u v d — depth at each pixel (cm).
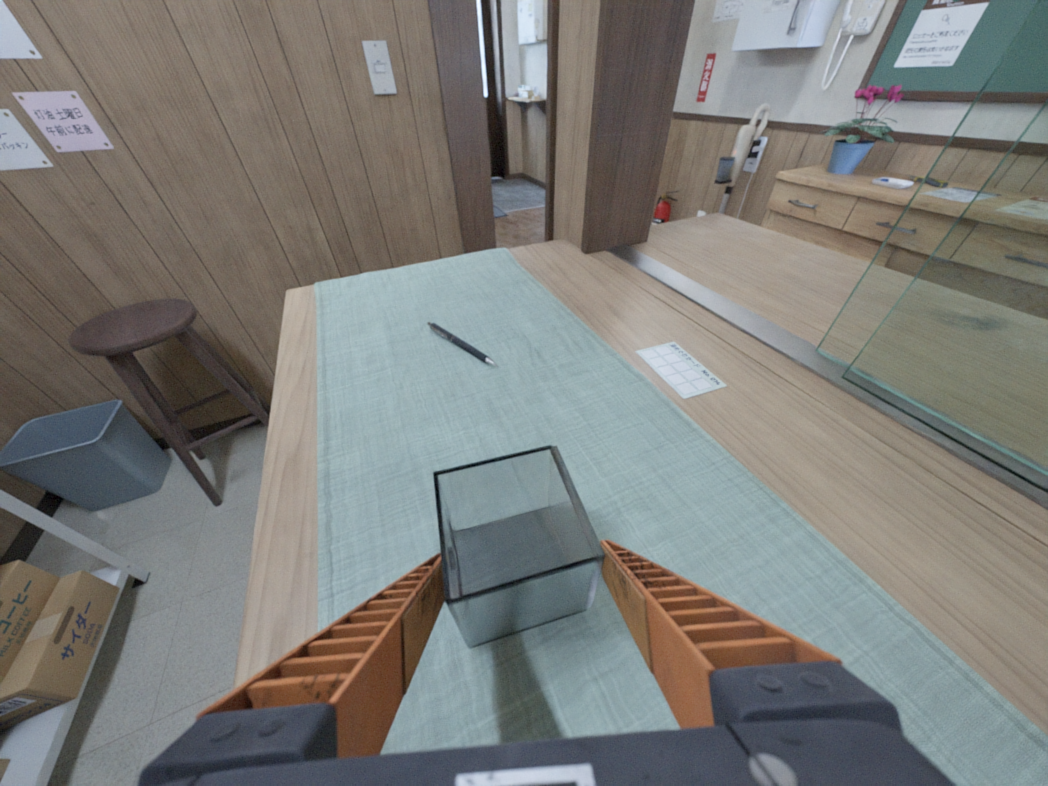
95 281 116.5
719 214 82.0
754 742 5.9
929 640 21.4
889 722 7.1
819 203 169.3
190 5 92.4
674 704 10.5
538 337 46.3
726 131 237.3
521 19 398.0
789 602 22.9
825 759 5.6
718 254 65.1
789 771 5.3
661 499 28.6
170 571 118.7
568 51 56.5
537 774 5.6
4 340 116.7
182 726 90.4
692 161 266.3
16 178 98.1
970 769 17.6
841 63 177.4
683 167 274.8
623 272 60.7
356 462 32.2
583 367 41.2
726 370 40.6
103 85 94.5
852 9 166.8
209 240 121.4
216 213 117.9
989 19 136.5
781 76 201.2
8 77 88.6
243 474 146.7
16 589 86.0
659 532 26.5
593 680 20.4
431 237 148.7
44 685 81.9
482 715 19.3
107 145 100.4
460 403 37.6
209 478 145.7
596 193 60.3
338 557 26.0
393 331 48.4
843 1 170.9
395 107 119.6
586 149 59.3
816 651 8.7
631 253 65.6
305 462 32.6
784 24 178.2
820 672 8.0
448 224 148.3
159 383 141.6
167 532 128.9
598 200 61.2
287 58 104.0
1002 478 29.0
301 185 122.1
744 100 222.1
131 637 105.1
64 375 128.3
